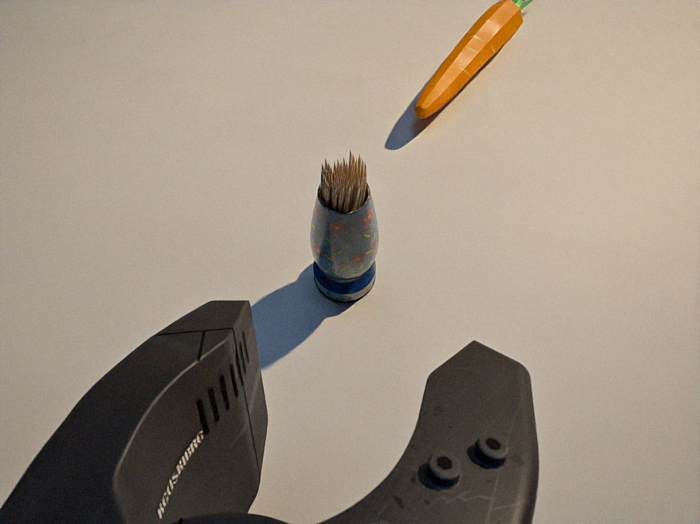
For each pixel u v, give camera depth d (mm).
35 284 281
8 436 242
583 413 250
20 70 365
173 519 112
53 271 285
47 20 392
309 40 385
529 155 332
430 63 374
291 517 226
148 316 273
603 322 274
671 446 243
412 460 88
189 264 289
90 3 403
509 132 341
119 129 339
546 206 311
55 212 305
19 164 323
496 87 362
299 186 317
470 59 337
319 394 253
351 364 261
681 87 363
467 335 269
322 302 278
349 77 366
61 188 314
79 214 305
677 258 294
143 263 289
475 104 354
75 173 320
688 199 315
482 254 294
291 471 235
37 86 357
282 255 292
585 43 386
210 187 316
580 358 264
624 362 263
